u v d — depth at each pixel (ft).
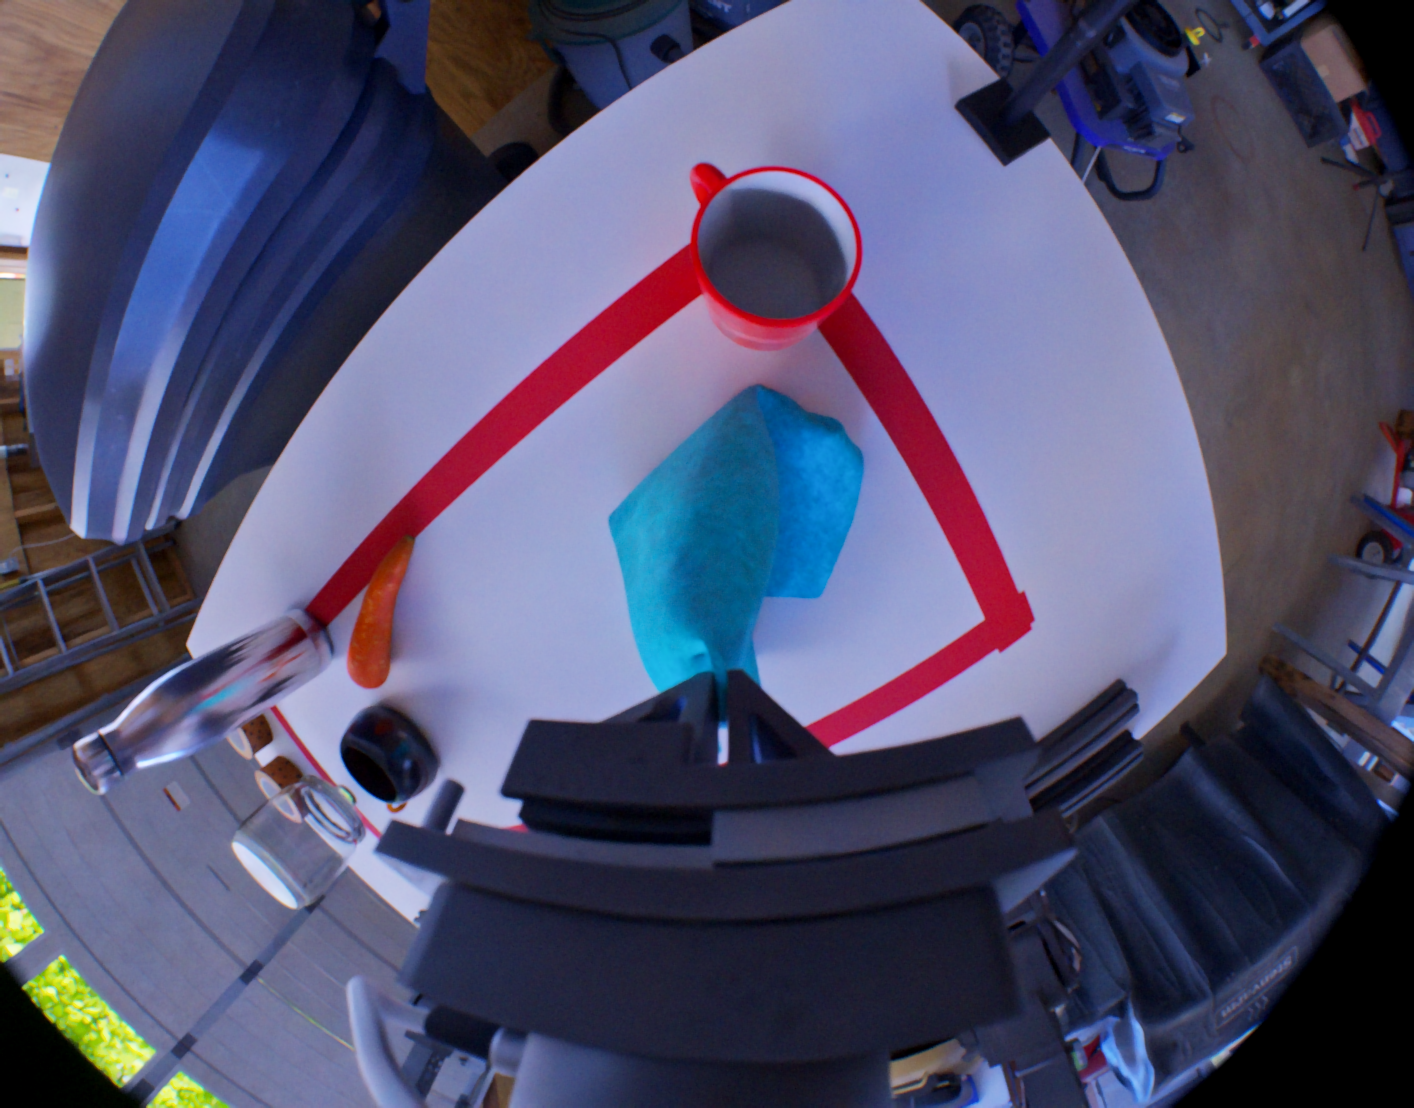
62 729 2.130
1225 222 1.948
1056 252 0.729
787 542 0.946
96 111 0.305
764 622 0.996
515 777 0.199
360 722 1.174
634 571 0.703
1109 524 0.788
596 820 0.199
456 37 2.320
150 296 0.554
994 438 0.834
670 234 0.905
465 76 2.741
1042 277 0.750
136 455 0.791
